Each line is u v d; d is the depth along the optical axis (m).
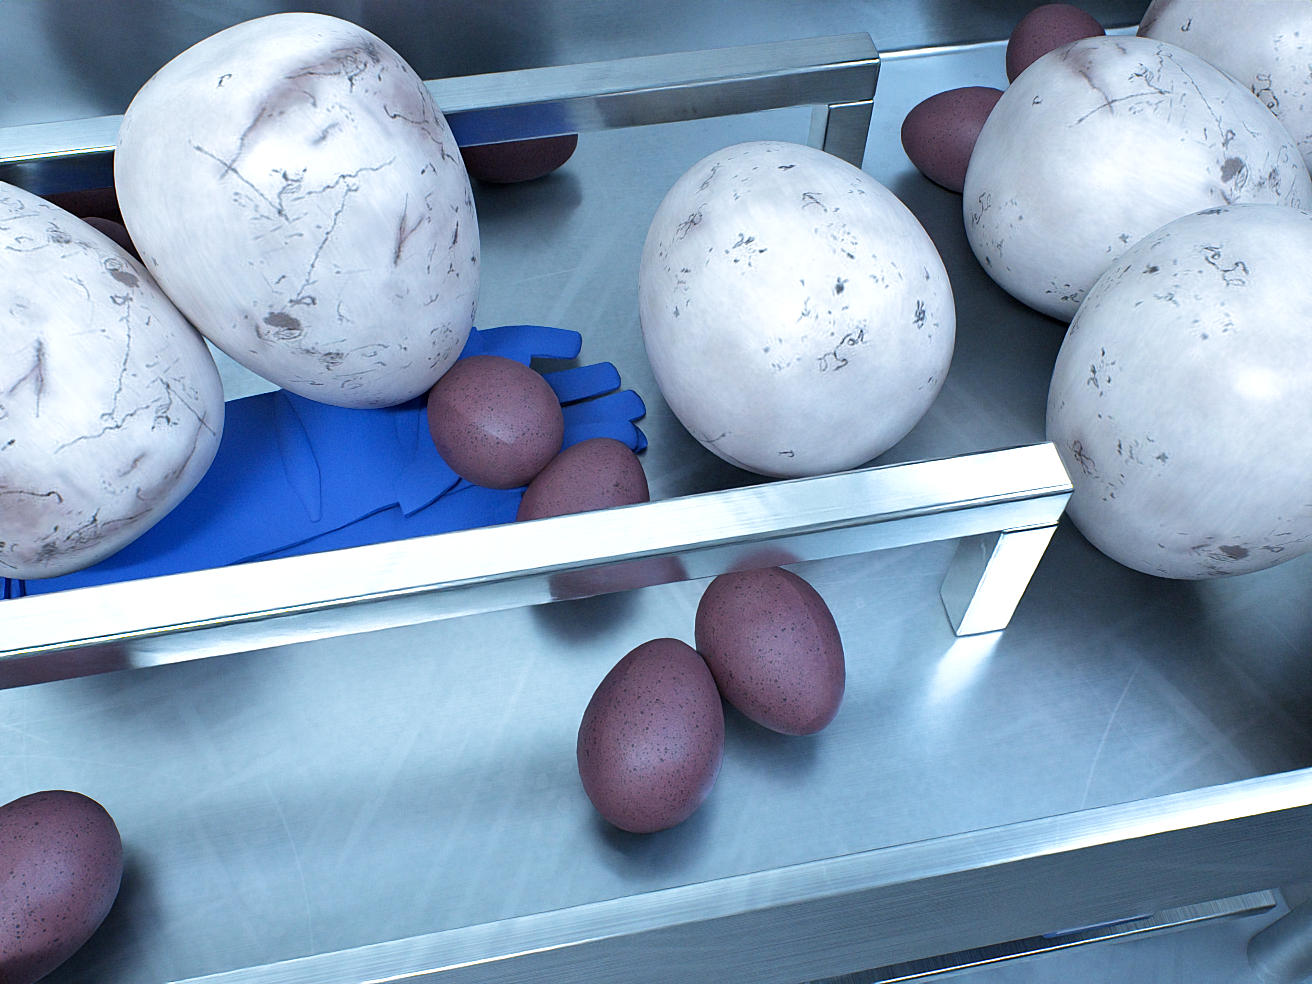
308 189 0.482
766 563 0.492
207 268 0.495
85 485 0.487
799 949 0.452
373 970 0.388
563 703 0.561
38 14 0.685
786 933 0.430
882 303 0.526
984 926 0.478
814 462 0.569
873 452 0.578
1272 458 0.464
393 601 0.463
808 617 0.524
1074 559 0.606
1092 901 0.478
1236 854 0.460
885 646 0.579
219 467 0.608
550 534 0.476
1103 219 0.585
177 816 0.531
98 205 0.671
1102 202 0.582
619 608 0.588
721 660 0.526
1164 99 0.578
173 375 0.509
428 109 0.523
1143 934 0.953
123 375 0.490
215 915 0.508
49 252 0.488
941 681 0.570
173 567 0.582
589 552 0.471
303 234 0.487
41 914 0.459
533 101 0.614
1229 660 0.578
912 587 0.597
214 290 0.502
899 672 0.572
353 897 0.513
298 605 0.458
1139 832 0.415
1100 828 0.415
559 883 0.517
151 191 0.489
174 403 0.508
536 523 0.478
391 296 0.518
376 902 0.512
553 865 0.521
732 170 0.568
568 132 0.633
